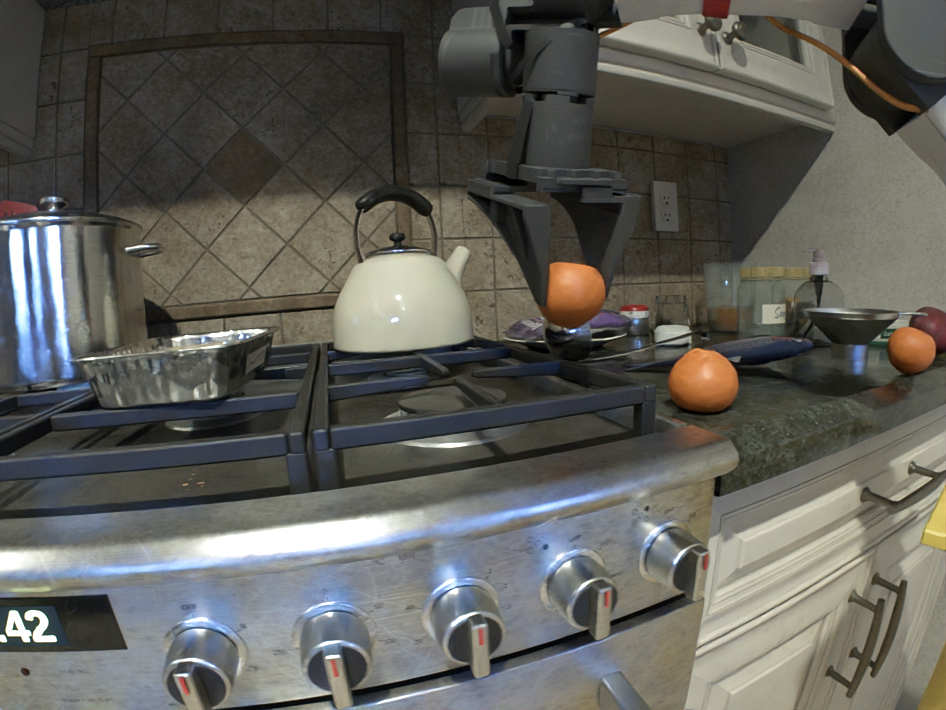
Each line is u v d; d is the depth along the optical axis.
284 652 0.218
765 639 0.400
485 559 0.248
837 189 0.794
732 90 0.670
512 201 0.326
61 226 0.422
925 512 0.499
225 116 0.721
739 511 0.352
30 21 0.537
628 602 0.286
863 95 0.257
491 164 0.373
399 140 0.816
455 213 0.872
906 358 0.410
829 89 0.720
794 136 0.868
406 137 0.828
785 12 0.256
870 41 0.219
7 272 0.391
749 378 0.481
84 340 0.454
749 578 0.380
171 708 0.201
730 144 1.027
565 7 0.294
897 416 0.378
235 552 0.190
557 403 0.300
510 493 0.234
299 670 0.222
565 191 0.326
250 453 0.245
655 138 0.990
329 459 0.260
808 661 0.444
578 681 0.274
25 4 0.512
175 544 0.185
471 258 0.893
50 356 0.424
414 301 0.567
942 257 0.609
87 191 0.655
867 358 0.539
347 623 0.215
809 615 0.422
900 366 0.421
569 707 0.276
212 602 0.204
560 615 0.269
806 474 0.377
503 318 0.927
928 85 0.199
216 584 0.204
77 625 0.181
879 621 0.413
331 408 0.493
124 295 0.508
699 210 1.051
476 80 0.334
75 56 0.612
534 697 0.265
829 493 0.405
